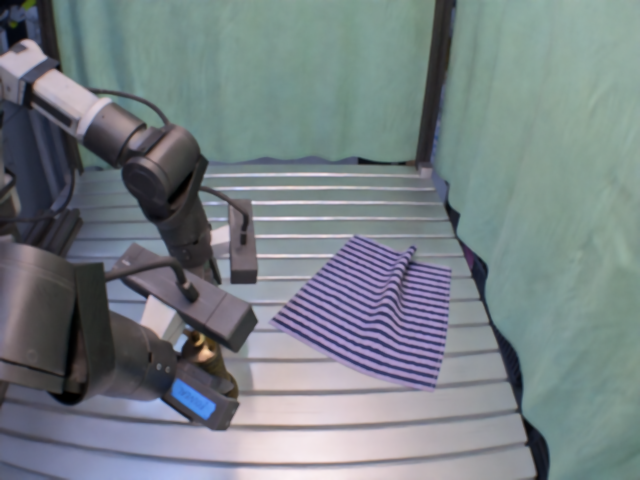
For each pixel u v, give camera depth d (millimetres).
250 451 512
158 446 505
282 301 712
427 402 574
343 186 973
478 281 1352
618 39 351
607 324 398
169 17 824
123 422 525
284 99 959
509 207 686
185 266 512
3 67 371
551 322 533
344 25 854
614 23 348
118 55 852
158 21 823
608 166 412
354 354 635
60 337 199
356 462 509
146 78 896
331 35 868
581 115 435
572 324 464
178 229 470
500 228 730
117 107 417
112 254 781
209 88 930
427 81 911
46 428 497
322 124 1012
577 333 444
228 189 958
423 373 610
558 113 476
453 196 915
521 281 601
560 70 457
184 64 895
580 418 444
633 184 362
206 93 939
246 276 490
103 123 402
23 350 176
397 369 615
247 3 815
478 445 519
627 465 343
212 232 532
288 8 826
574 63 427
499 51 620
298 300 713
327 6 832
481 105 756
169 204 455
